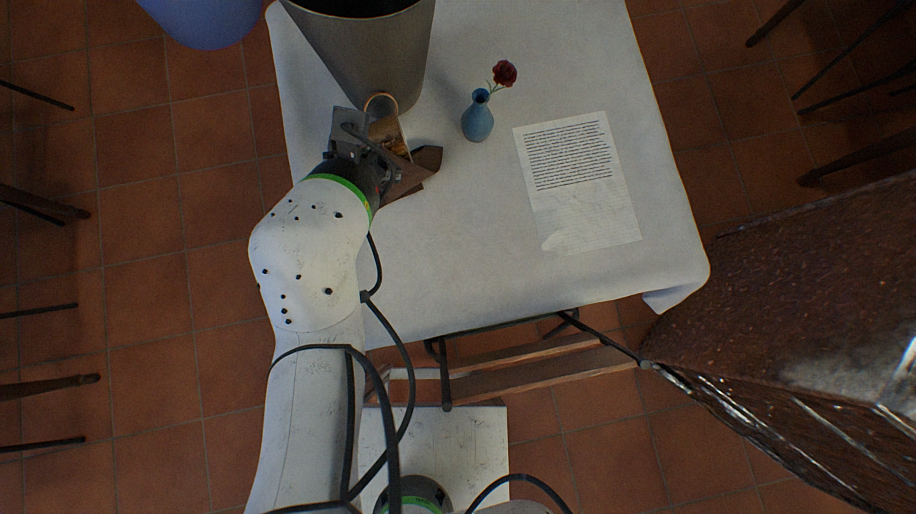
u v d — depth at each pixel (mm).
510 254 790
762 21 1734
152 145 1616
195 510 1393
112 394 1455
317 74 852
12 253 1538
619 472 1424
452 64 859
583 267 787
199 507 1394
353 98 760
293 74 846
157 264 1536
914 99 1677
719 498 1413
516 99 846
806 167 1623
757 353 920
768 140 1641
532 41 869
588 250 792
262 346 1487
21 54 1679
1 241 1546
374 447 743
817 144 1640
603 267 787
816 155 1632
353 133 447
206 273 1531
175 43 1694
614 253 792
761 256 1161
